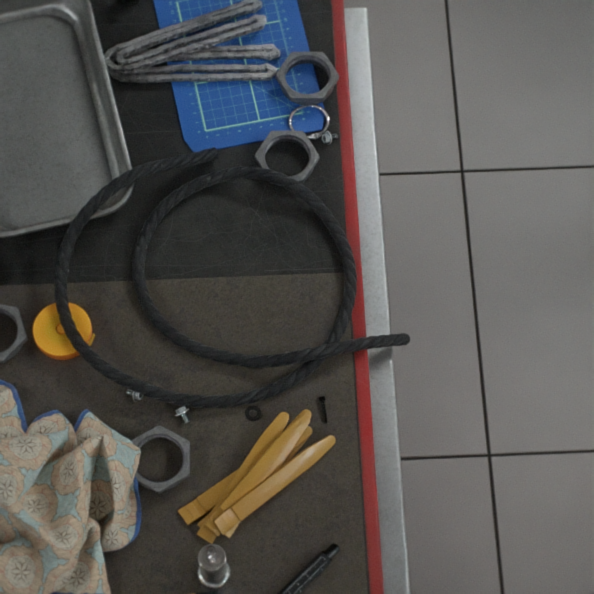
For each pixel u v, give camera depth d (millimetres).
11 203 1431
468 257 2395
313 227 1441
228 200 1449
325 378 1388
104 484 1338
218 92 1487
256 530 1339
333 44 1510
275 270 1425
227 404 1368
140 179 1456
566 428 2299
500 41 2529
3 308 1393
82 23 1493
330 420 1374
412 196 2430
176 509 1344
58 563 1290
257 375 1388
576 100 2493
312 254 1431
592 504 2259
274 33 1510
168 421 1372
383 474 1385
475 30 2536
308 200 1433
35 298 1412
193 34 1509
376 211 1476
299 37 1509
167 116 1480
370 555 1336
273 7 1520
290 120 1473
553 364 2334
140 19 1517
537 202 2428
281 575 1325
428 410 2307
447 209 2422
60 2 1500
